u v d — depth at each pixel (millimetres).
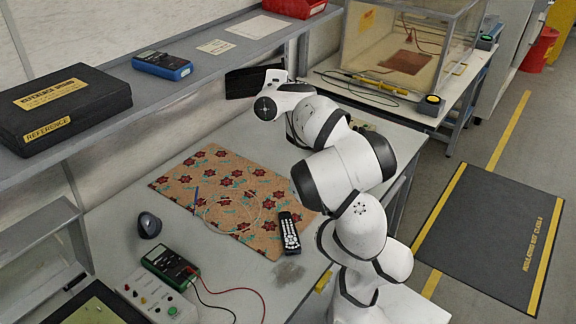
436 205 2724
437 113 1872
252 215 1371
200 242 1281
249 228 1325
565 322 2079
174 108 1552
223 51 1306
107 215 1362
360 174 779
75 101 919
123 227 1322
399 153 1671
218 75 1210
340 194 791
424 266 2335
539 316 2102
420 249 2425
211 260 1227
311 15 1566
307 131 829
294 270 1206
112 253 1239
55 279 1021
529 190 2863
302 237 1306
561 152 3238
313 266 1218
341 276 1122
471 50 2429
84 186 1347
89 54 1186
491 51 2520
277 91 1139
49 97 930
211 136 1736
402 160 1635
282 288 1156
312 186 781
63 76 1013
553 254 2425
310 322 1261
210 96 1696
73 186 1309
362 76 2126
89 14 1141
